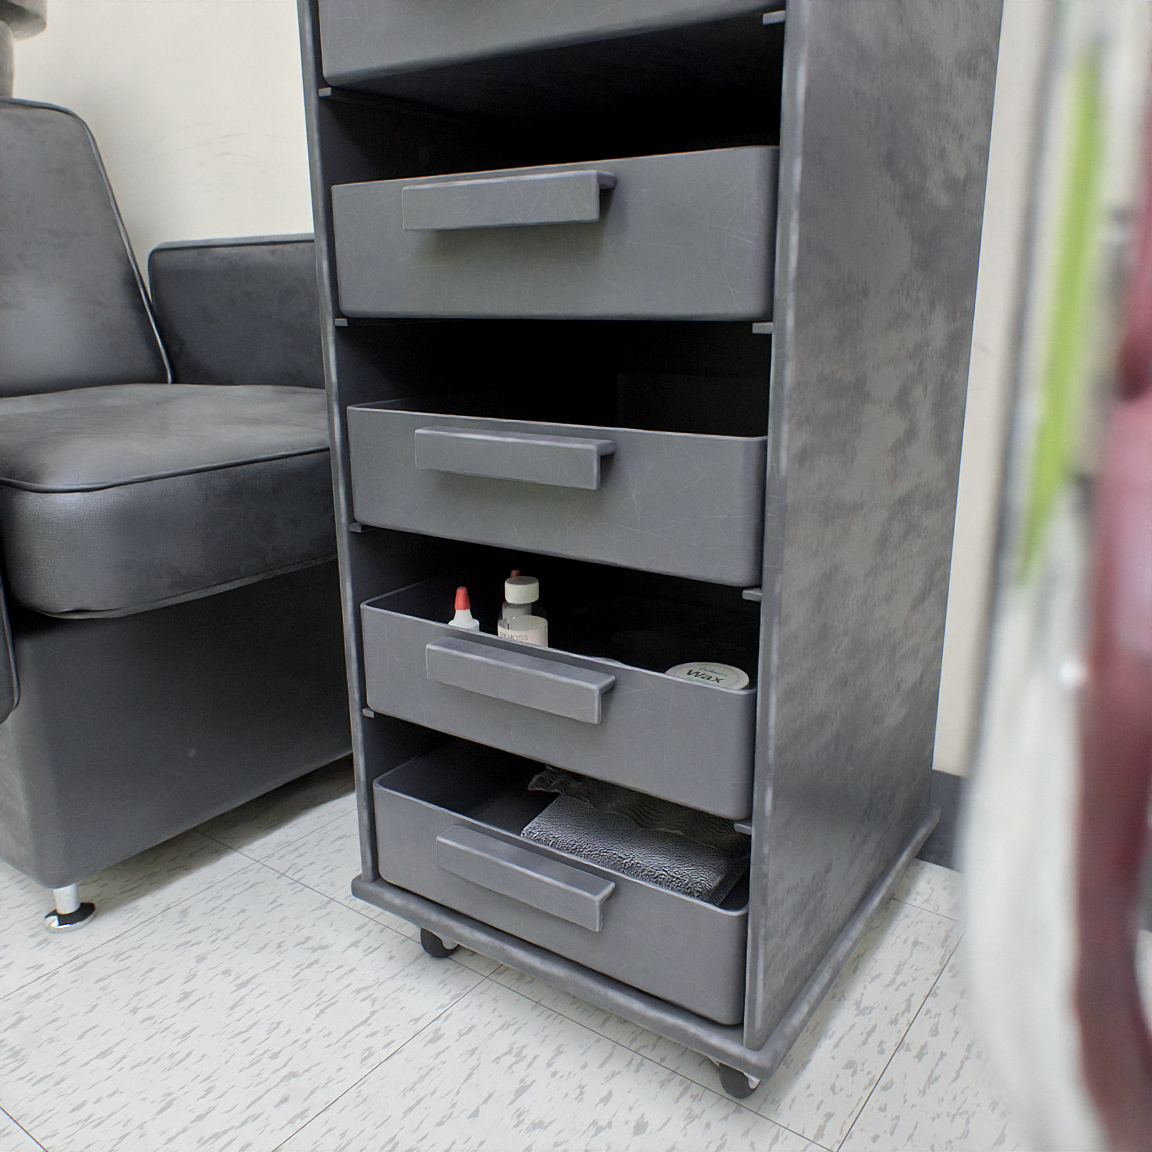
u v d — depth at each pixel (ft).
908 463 2.355
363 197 2.144
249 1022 2.596
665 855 2.550
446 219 1.943
